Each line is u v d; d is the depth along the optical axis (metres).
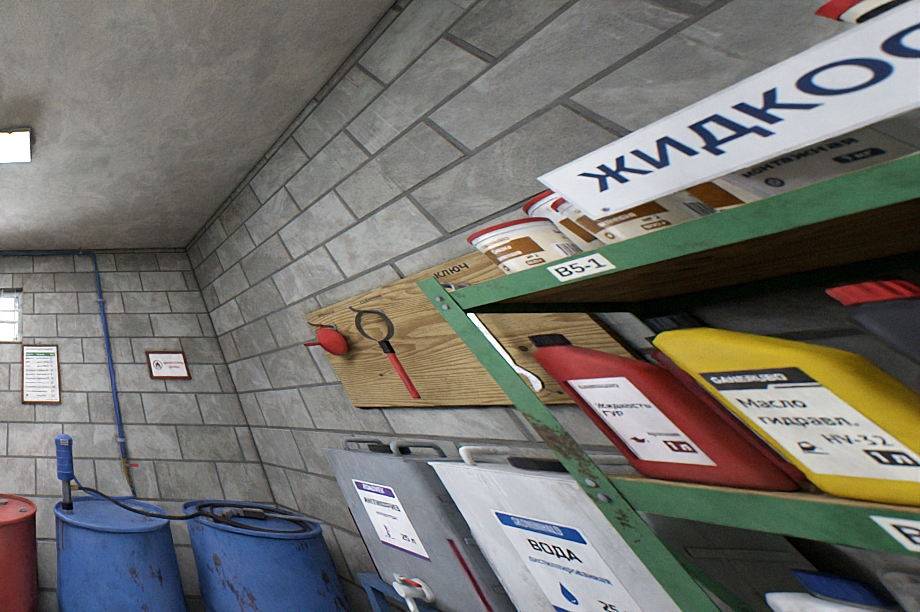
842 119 0.344
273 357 1.763
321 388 1.464
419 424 1.086
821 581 0.387
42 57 1.317
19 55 1.311
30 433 2.049
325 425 1.448
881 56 0.327
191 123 1.606
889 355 0.481
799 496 0.378
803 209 0.365
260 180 1.828
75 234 2.618
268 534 1.210
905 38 0.318
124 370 2.234
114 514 1.472
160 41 1.255
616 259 0.484
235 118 1.575
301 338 1.570
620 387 0.500
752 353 0.406
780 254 0.476
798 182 0.389
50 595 1.625
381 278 1.194
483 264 0.906
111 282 2.645
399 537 0.933
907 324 0.333
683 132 0.428
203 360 2.239
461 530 0.826
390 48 1.145
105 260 2.772
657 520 0.556
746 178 0.421
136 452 1.953
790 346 0.391
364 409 1.270
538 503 0.668
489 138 0.901
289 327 1.644
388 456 0.970
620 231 0.513
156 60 1.322
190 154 1.797
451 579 0.815
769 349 0.397
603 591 0.592
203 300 2.502
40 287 2.661
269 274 1.778
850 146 0.366
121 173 1.946
